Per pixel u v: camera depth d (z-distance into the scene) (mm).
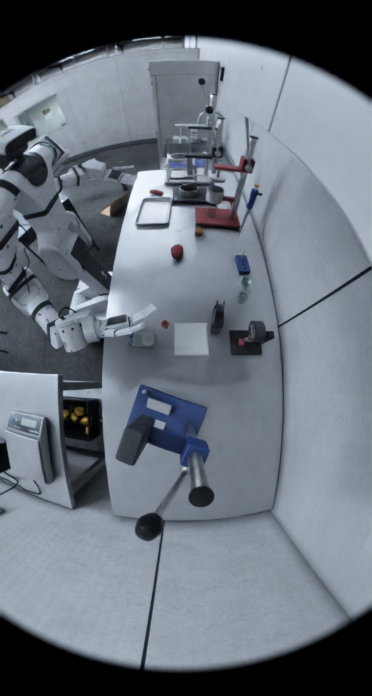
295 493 416
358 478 207
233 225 688
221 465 556
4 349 1531
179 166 823
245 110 98
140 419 340
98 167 525
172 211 732
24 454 486
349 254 252
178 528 498
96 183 1975
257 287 659
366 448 212
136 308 646
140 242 698
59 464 550
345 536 161
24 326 1570
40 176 251
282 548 313
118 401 594
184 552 369
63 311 1585
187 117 820
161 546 398
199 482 200
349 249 248
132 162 2082
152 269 673
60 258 545
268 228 603
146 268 674
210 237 700
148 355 619
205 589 210
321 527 247
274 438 568
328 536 208
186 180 756
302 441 450
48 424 577
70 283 1636
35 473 475
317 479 338
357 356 272
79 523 444
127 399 595
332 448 315
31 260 1723
